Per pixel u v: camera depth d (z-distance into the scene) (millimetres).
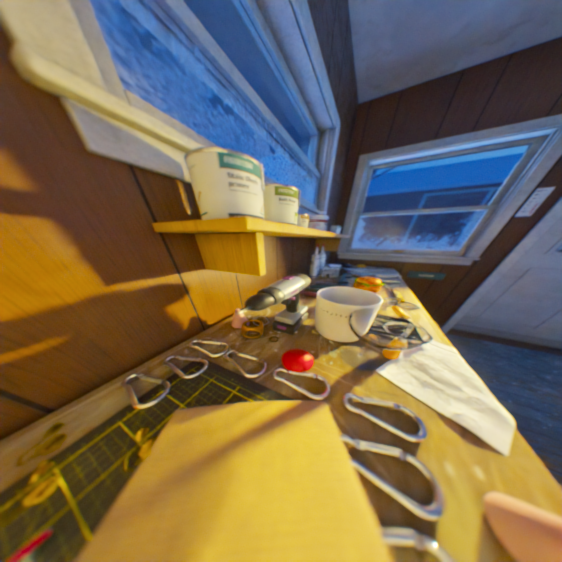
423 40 647
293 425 187
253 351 331
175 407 218
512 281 1131
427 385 253
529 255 1030
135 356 296
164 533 109
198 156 194
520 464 166
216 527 109
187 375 261
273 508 119
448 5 551
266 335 387
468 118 818
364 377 270
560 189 814
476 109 795
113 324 253
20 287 173
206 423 191
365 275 1050
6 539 122
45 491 144
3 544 120
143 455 168
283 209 339
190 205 300
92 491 145
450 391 243
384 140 983
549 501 142
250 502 121
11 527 127
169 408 216
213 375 269
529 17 579
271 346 347
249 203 234
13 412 194
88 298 220
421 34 628
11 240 161
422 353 324
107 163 199
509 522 121
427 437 188
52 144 165
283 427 184
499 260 1049
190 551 100
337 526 112
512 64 701
